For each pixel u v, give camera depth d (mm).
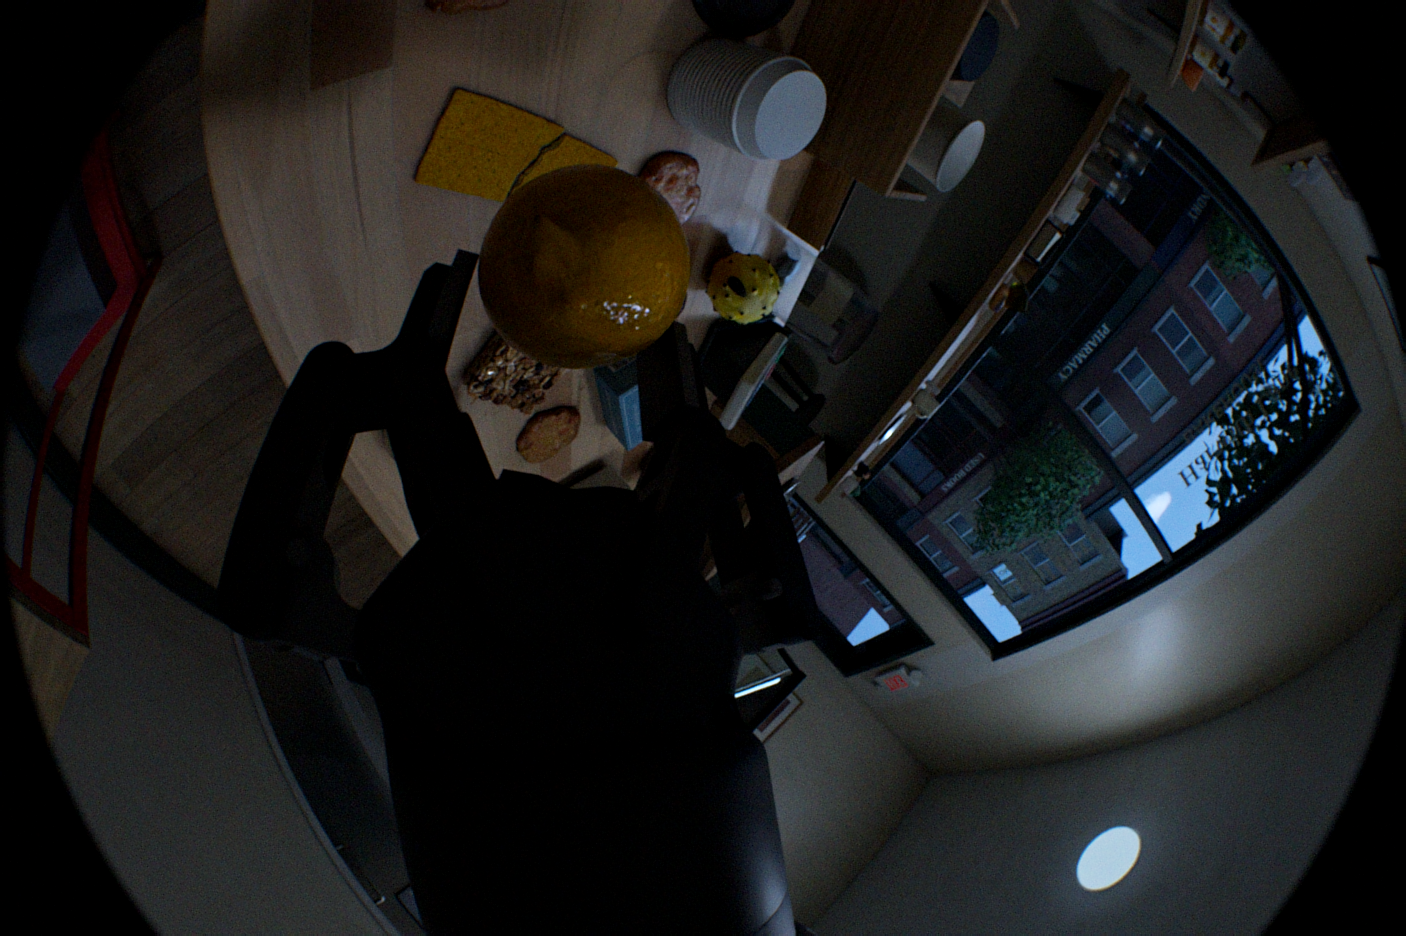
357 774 1326
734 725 91
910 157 313
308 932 320
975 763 2452
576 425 456
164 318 366
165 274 311
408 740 51
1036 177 928
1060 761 1816
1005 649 1973
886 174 251
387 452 293
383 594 59
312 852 611
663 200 99
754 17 180
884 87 208
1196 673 1009
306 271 149
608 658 78
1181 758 953
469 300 257
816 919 2107
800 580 119
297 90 71
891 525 2276
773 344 549
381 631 55
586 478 559
